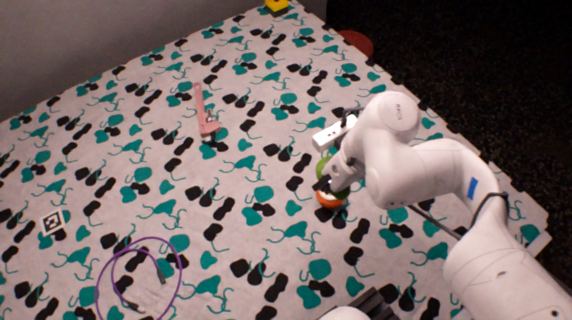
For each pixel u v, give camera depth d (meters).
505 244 0.342
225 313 0.847
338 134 0.652
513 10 3.078
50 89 1.351
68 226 0.979
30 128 1.188
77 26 1.257
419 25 2.937
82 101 1.251
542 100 2.452
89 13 1.253
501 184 1.024
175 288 0.881
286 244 0.942
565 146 2.222
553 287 0.303
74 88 1.291
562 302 0.290
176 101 1.235
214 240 0.952
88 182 1.060
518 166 2.145
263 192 1.029
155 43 1.503
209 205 1.010
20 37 1.155
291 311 0.847
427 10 3.060
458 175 0.467
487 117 2.369
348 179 0.616
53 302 0.859
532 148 2.219
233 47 1.387
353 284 0.879
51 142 1.150
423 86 2.537
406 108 0.482
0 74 1.190
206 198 1.022
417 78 2.583
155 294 0.873
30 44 1.193
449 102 2.448
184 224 0.979
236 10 1.632
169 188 1.043
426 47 2.777
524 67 2.647
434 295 0.857
